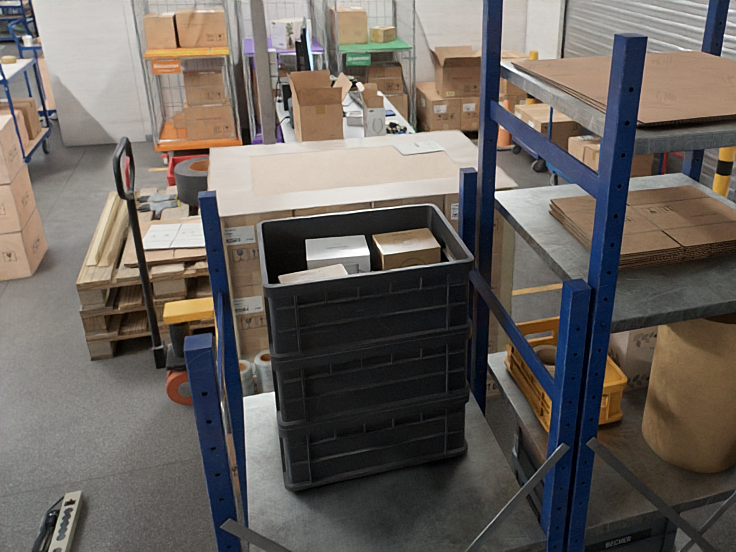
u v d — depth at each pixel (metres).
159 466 2.708
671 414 1.449
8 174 3.834
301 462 1.367
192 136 5.951
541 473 1.219
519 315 3.794
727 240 1.356
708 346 1.347
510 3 7.127
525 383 1.679
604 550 1.785
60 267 4.194
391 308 1.296
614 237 1.068
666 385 1.444
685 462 1.465
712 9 1.630
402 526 1.322
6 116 4.042
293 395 1.303
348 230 1.514
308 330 1.259
